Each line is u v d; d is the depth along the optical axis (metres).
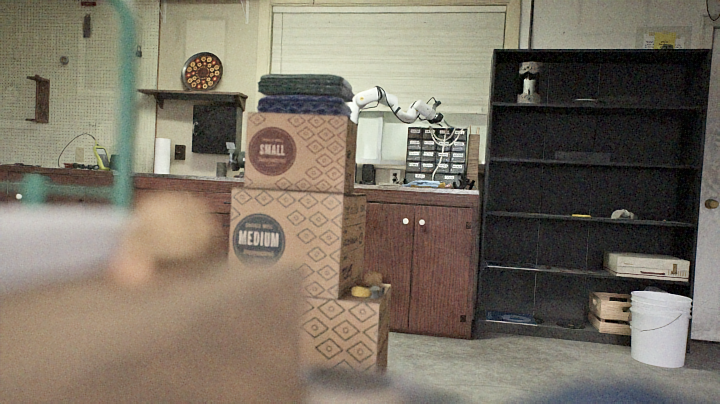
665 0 3.831
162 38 4.460
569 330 3.645
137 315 0.316
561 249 3.948
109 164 4.122
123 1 0.866
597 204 3.901
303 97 2.320
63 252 0.432
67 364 0.232
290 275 0.506
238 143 4.306
